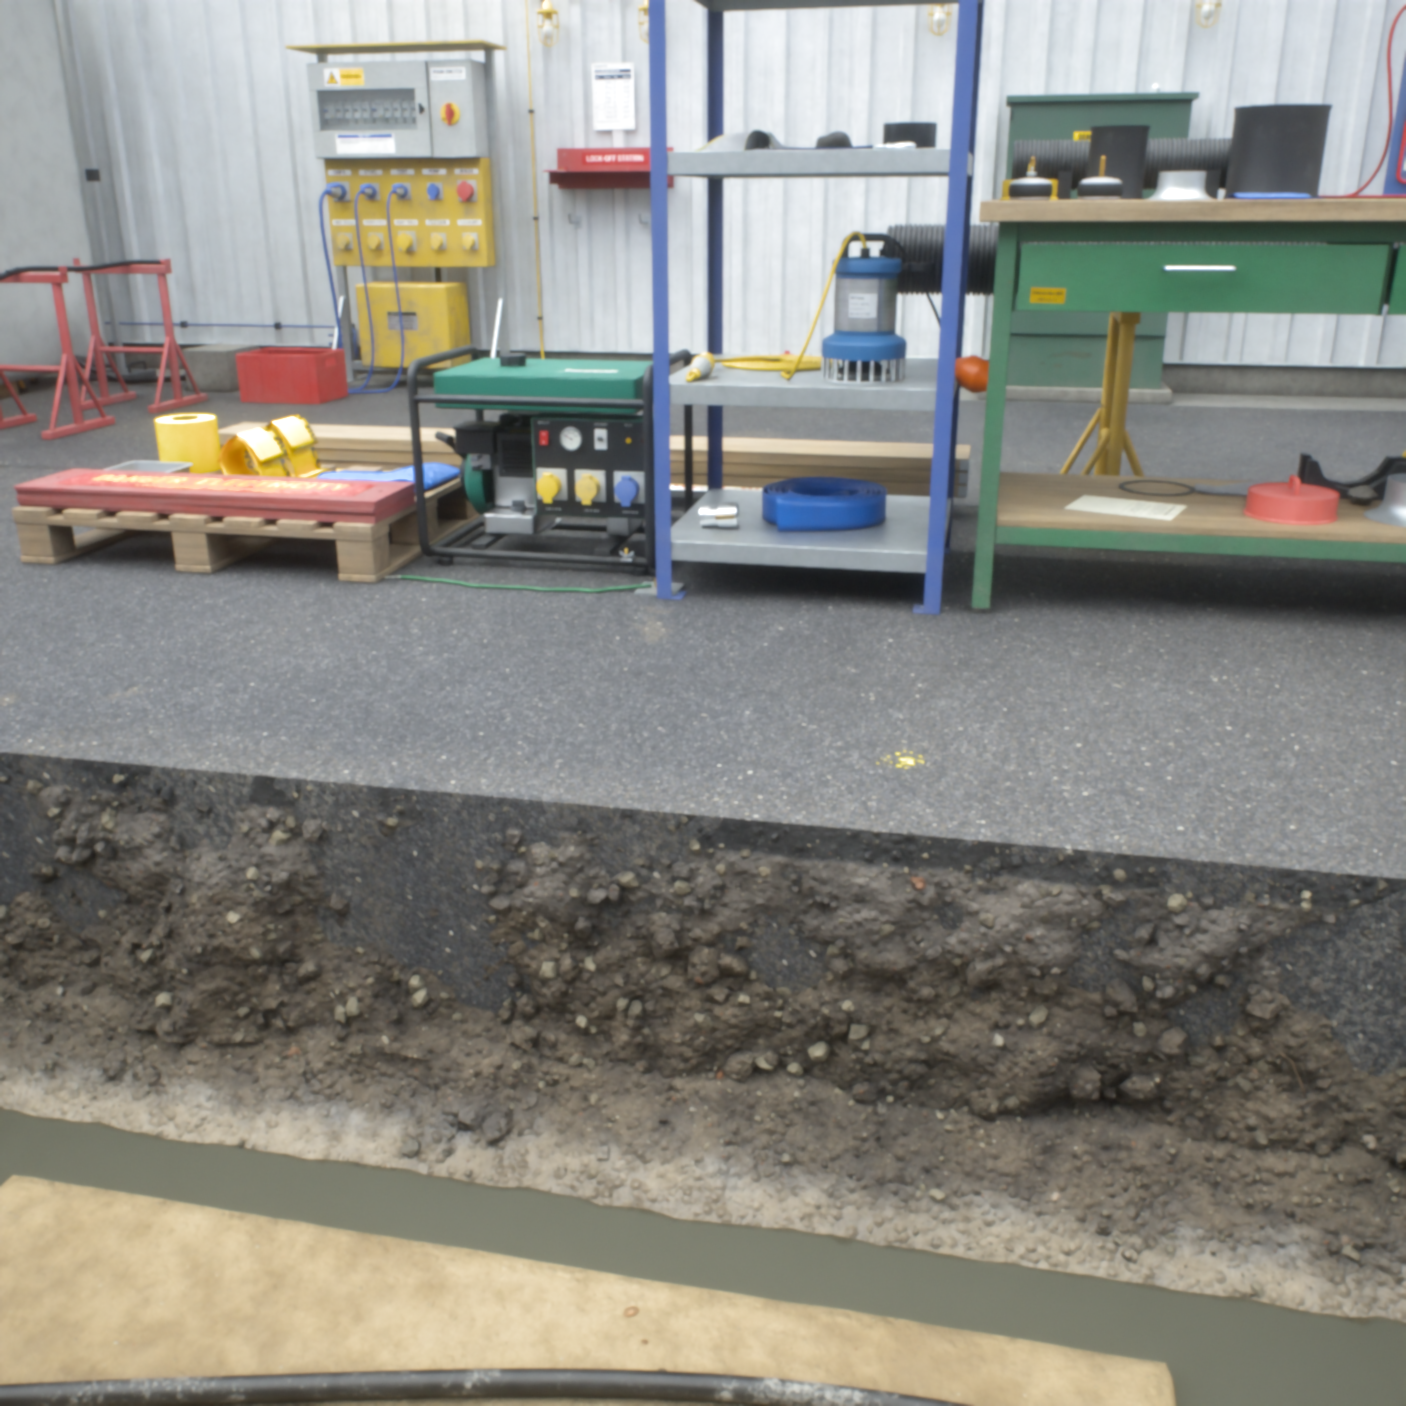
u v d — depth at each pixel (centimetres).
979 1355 176.2
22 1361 175.8
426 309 655.5
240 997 228.8
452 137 630.6
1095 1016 200.7
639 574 334.5
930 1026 206.2
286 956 225.8
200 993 226.0
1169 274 271.2
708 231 342.0
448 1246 194.9
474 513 390.5
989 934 199.1
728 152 279.3
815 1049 210.3
